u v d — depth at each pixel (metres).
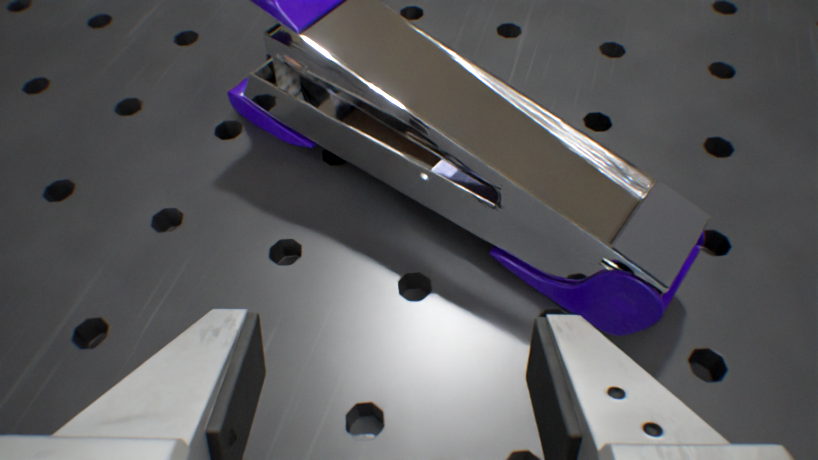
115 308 0.222
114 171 0.260
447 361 0.208
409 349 0.211
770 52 0.299
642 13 0.318
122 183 0.256
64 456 0.071
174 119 0.277
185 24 0.318
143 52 0.305
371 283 0.226
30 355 0.211
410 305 0.221
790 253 0.231
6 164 0.263
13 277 0.230
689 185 0.251
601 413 0.084
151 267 0.232
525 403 0.199
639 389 0.089
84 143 0.270
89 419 0.080
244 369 0.096
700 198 0.247
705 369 0.218
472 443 0.192
